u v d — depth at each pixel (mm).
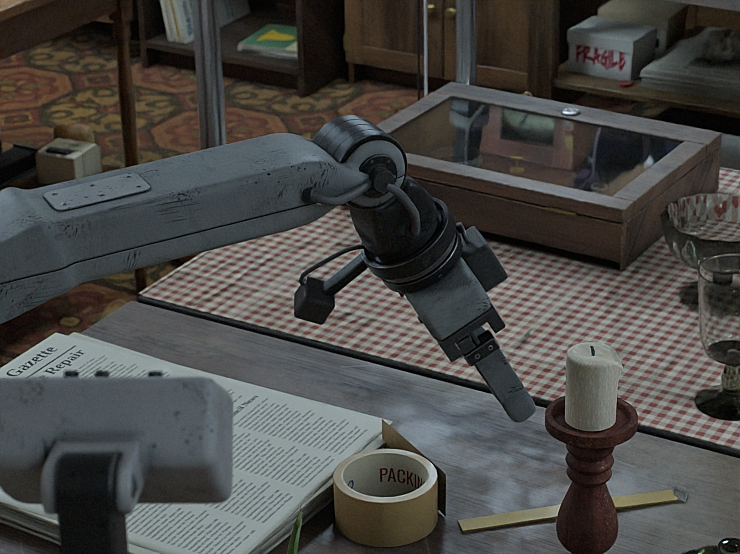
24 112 4917
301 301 1343
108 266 1195
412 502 1703
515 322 2123
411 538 1719
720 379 1993
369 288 2209
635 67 4405
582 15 4844
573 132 2501
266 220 1234
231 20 5327
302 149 1258
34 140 4733
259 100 4970
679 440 1892
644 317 2128
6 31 3383
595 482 1473
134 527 1708
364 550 1713
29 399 740
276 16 5370
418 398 1967
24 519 1748
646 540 1720
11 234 1162
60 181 3708
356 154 1255
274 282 2228
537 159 2364
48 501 708
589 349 1452
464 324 1313
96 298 3904
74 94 5037
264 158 1245
